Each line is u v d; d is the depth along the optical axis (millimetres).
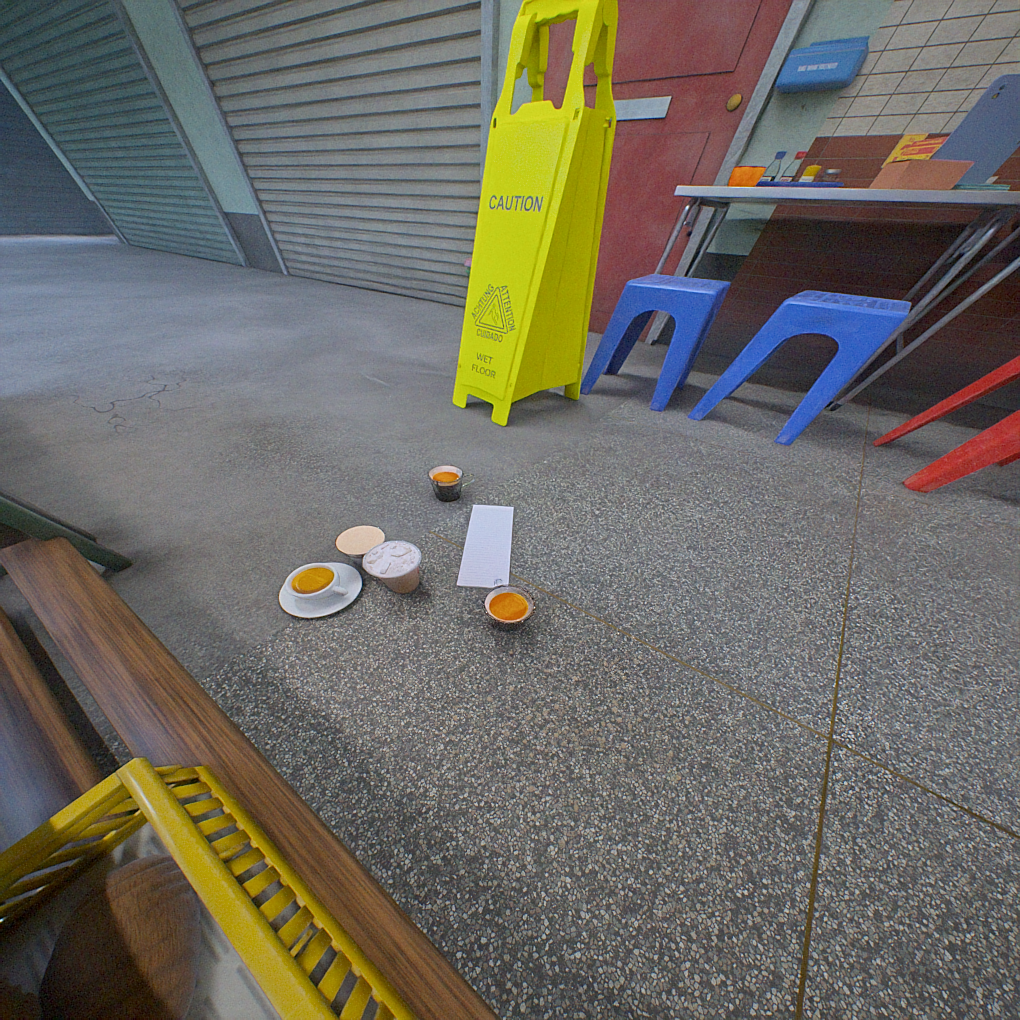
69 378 1321
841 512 882
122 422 1086
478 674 541
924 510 901
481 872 380
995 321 1306
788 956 345
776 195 1010
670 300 1041
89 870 284
